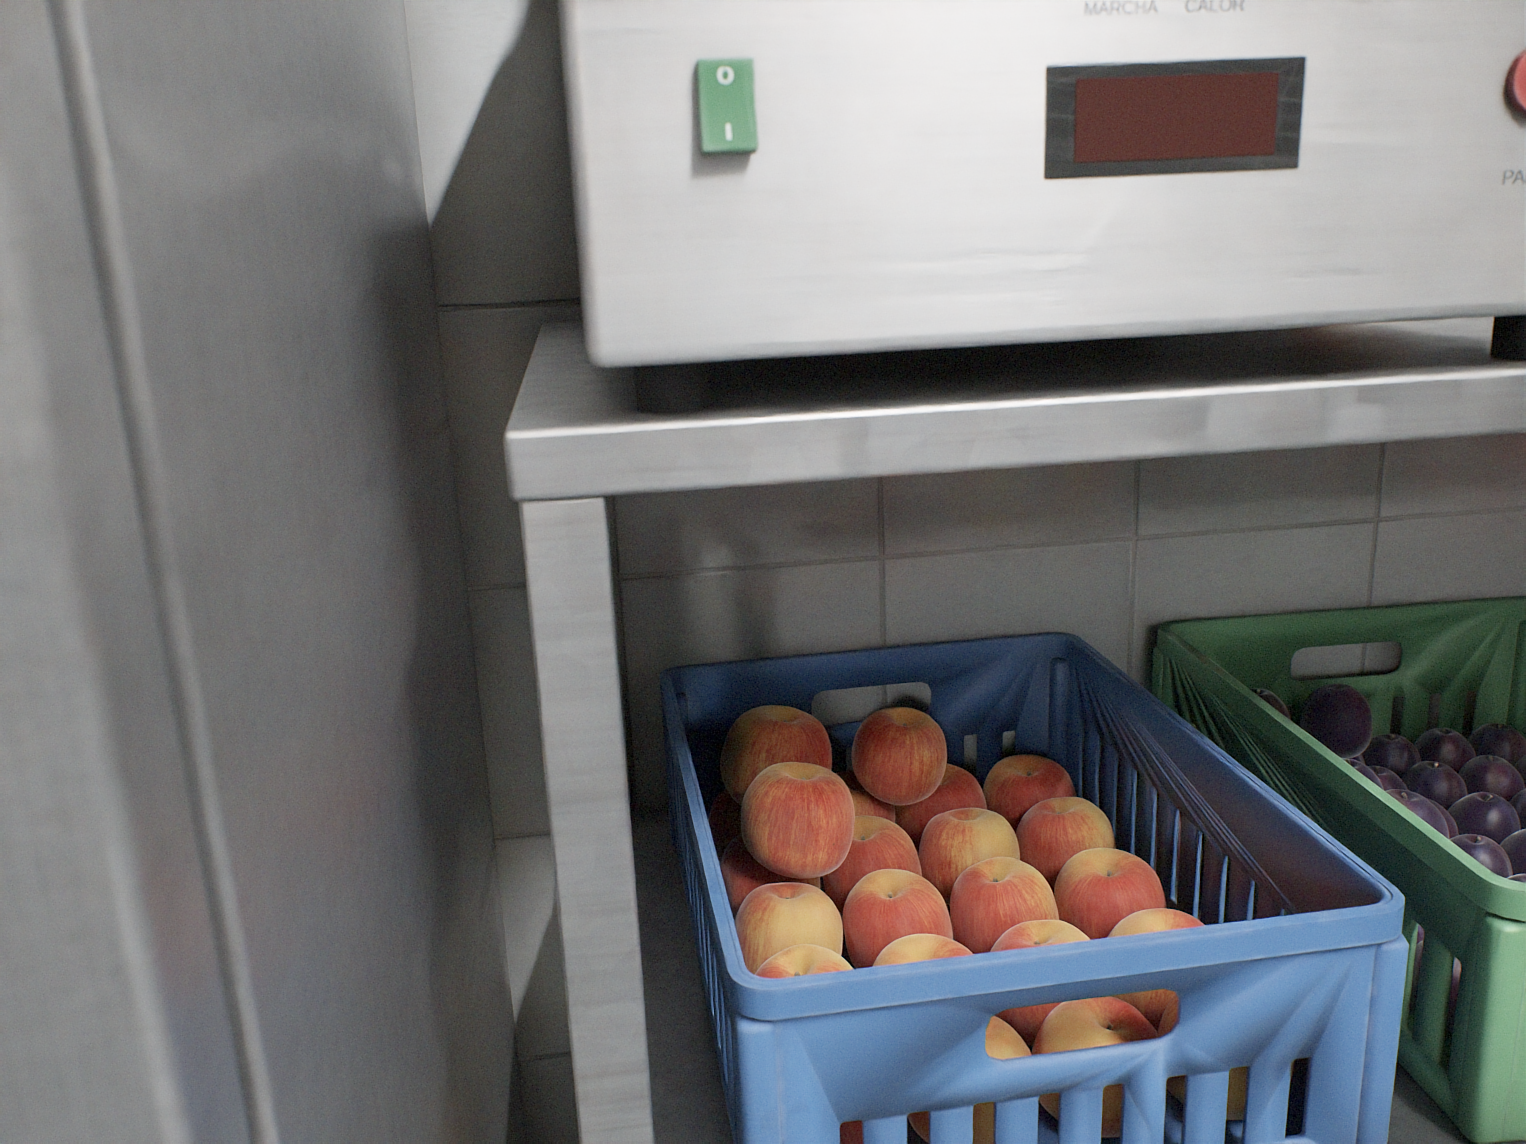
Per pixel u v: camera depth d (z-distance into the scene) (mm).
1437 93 438
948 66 415
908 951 692
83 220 266
